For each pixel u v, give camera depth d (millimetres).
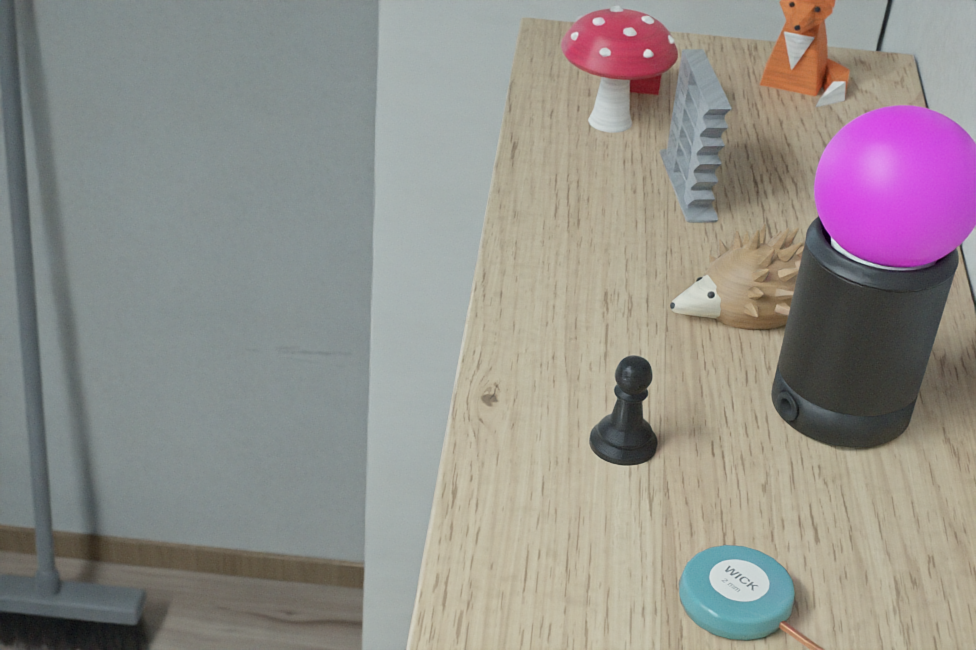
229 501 2504
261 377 2343
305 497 2485
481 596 572
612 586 580
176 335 2307
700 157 761
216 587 2570
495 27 1052
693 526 607
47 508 2315
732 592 565
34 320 2160
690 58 775
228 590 2567
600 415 655
